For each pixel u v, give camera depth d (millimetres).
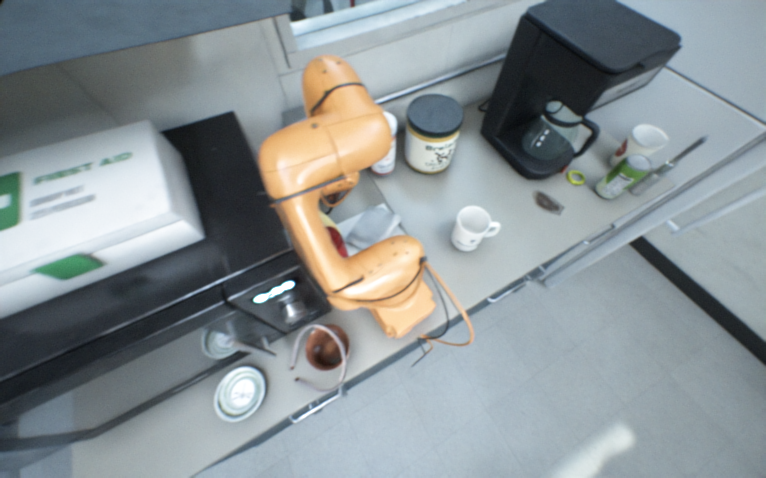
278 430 1099
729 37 691
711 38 715
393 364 1456
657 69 626
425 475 1252
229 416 556
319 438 1308
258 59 581
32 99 479
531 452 1297
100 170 390
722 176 797
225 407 568
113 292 390
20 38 220
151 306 382
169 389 539
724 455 1314
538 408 1375
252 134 701
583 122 735
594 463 1286
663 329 1559
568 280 1679
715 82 738
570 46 591
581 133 956
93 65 480
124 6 232
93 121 536
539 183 856
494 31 825
